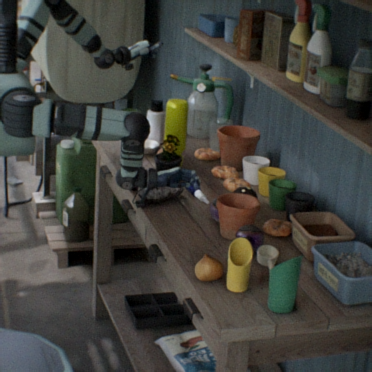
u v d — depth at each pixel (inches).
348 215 101.54
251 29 109.99
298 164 114.64
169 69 171.31
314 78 96.50
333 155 104.45
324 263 86.33
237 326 79.39
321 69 92.59
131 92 179.62
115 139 92.27
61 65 170.88
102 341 136.46
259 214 105.75
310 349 85.35
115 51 114.05
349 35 99.09
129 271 160.88
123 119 91.51
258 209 97.15
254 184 115.51
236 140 117.80
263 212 106.45
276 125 122.30
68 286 153.42
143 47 115.59
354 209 100.86
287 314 82.14
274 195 106.86
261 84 125.73
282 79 102.54
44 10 105.83
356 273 87.81
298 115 114.57
